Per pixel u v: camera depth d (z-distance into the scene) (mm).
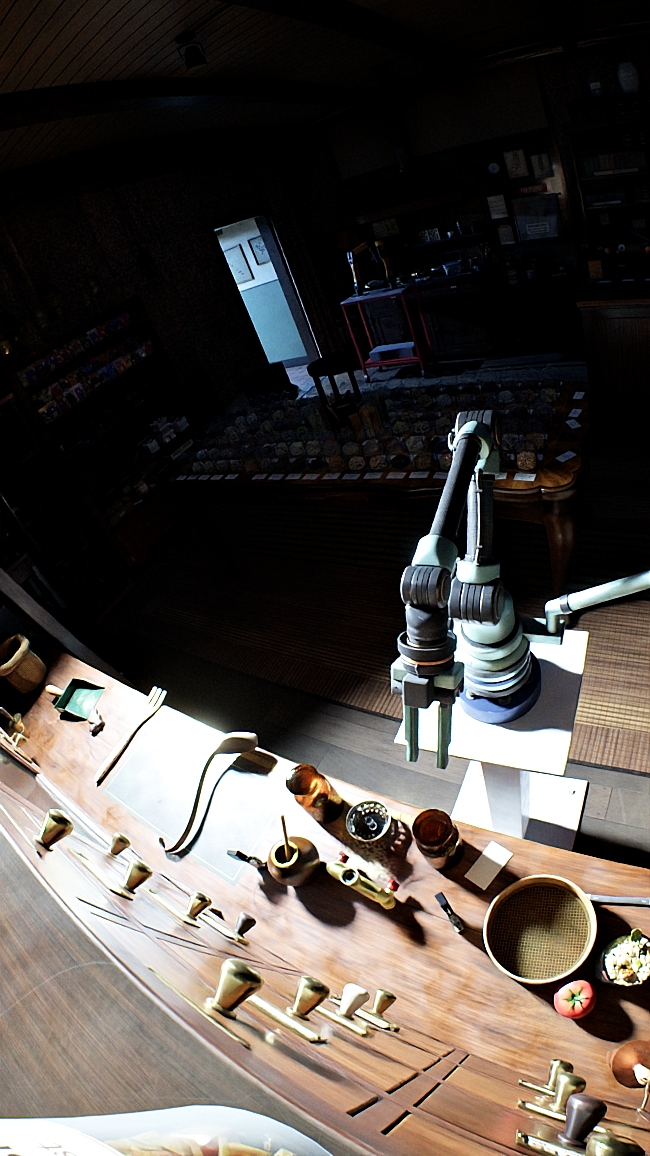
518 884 607
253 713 2243
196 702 2410
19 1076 106
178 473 2765
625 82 2486
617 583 670
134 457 3732
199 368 4167
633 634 1844
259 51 1958
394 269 4966
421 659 535
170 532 3785
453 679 536
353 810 811
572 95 2887
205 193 3926
